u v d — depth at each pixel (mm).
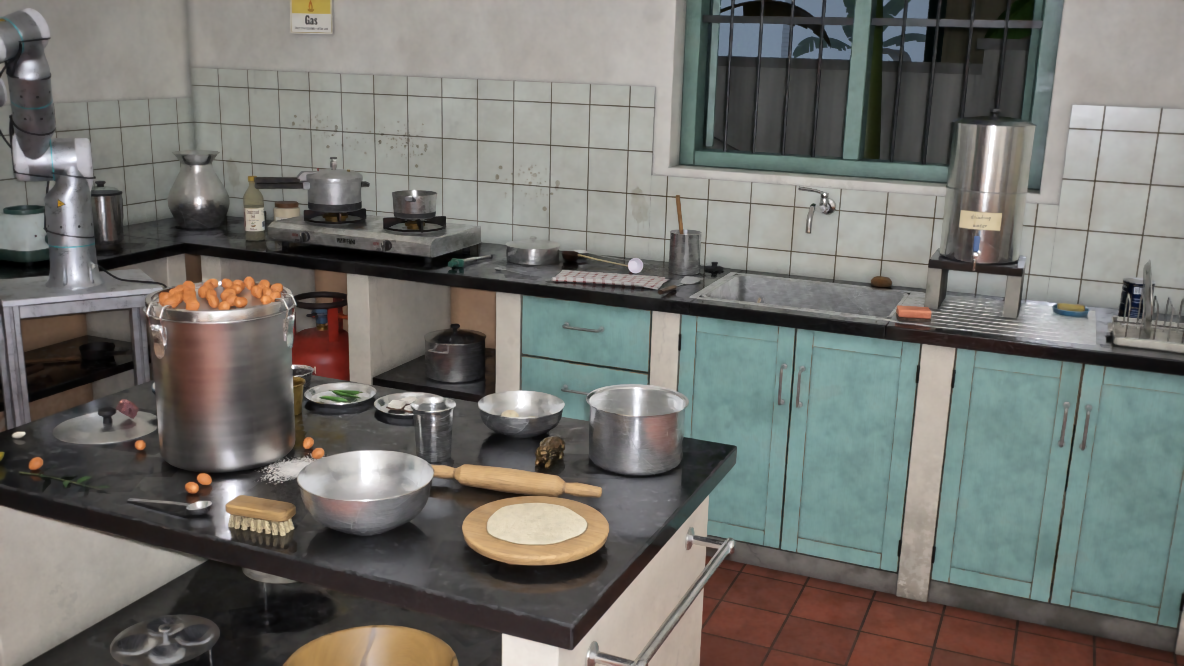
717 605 3200
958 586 3208
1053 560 3078
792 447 3310
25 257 3541
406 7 4112
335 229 3890
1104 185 3307
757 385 3316
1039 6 3466
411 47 4140
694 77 3845
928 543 3205
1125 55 3217
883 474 3222
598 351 3494
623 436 1983
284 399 2014
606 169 3929
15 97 2971
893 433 3183
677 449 2028
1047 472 3032
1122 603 3029
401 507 1692
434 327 4225
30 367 3676
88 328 4237
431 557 1669
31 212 3573
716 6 3869
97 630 2226
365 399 2348
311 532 1742
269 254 3888
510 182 4091
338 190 3951
